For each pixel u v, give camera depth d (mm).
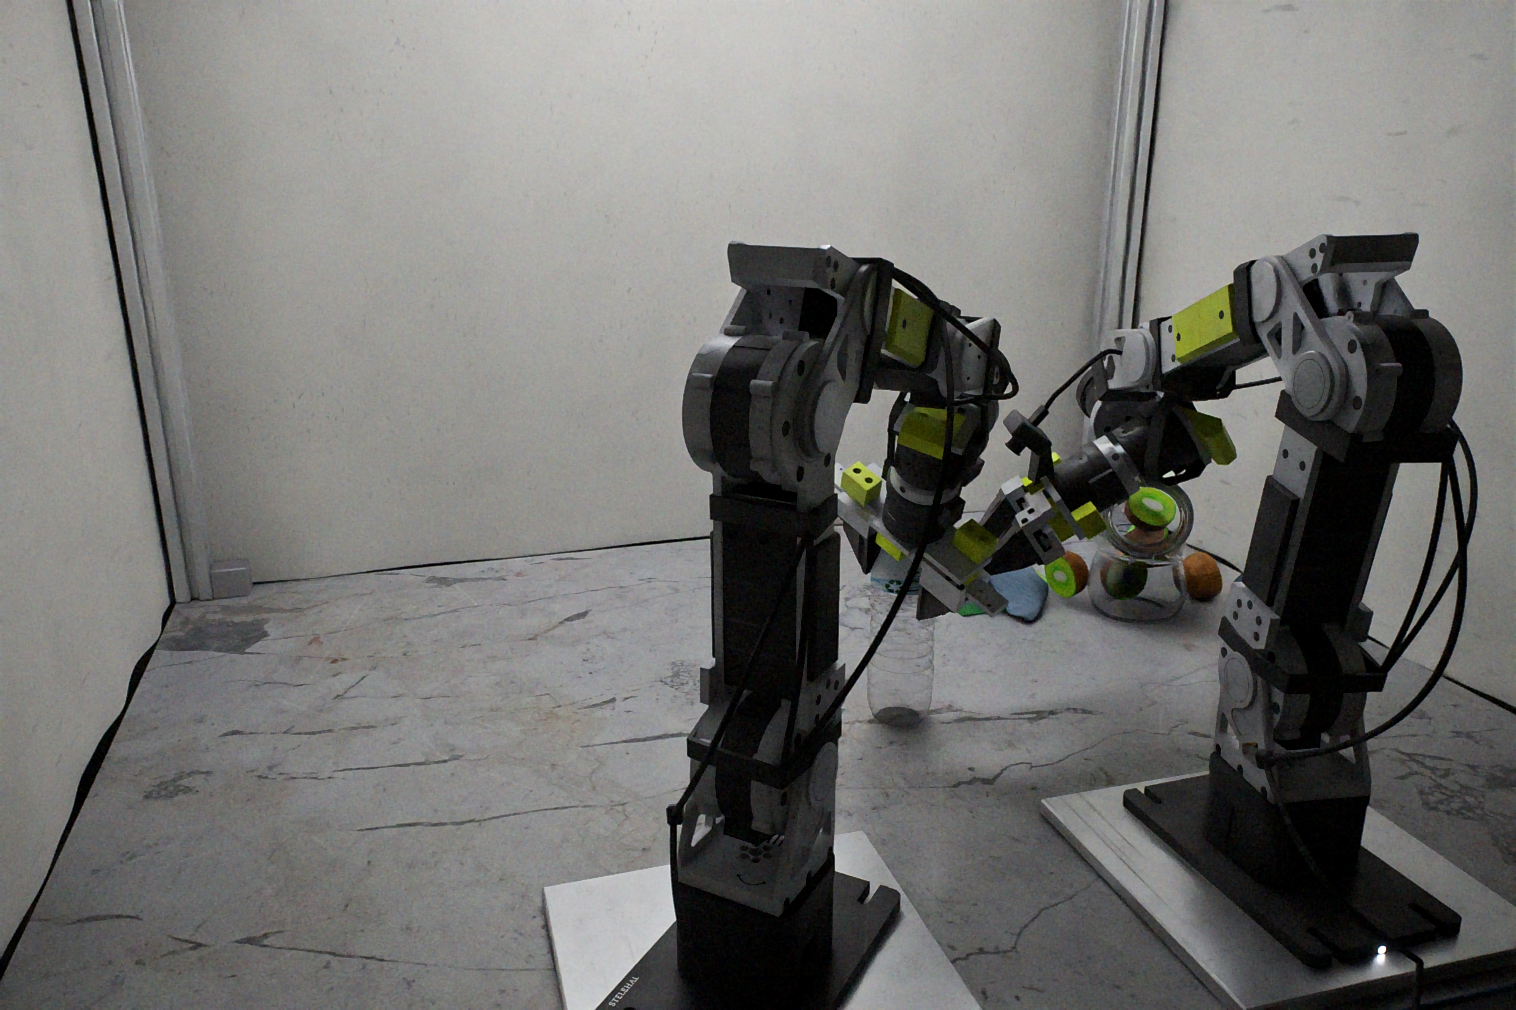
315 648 1282
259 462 1428
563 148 1426
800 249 649
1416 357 717
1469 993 778
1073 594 1366
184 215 1331
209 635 1316
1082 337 1711
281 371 1402
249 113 1315
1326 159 1314
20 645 892
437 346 1451
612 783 1016
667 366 1546
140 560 1269
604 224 1468
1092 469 1025
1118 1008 759
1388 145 1228
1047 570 1397
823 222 1547
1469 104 1136
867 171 1543
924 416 891
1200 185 1511
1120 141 1597
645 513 1599
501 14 1363
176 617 1365
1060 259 1662
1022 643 1292
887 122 1530
